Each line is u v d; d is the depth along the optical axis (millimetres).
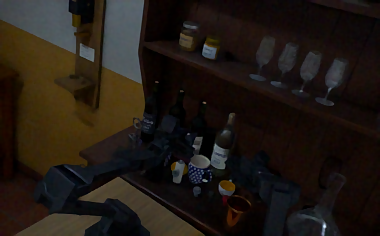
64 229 1253
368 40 1358
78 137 2407
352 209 1582
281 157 1670
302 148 1606
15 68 2504
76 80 2123
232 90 1690
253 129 1697
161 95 1911
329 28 1408
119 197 1422
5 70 2403
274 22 1501
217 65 1534
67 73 2269
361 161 1501
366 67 1387
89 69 2129
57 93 2374
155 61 1759
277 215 938
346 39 1391
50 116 2483
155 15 1619
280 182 953
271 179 958
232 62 1598
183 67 1788
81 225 1278
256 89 1421
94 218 1314
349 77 1426
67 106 2366
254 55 1585
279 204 934
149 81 1785
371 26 1341
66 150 2511
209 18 1639
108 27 1993
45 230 1238
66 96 2340
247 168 1202
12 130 2585
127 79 2039
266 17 1511
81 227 1271
